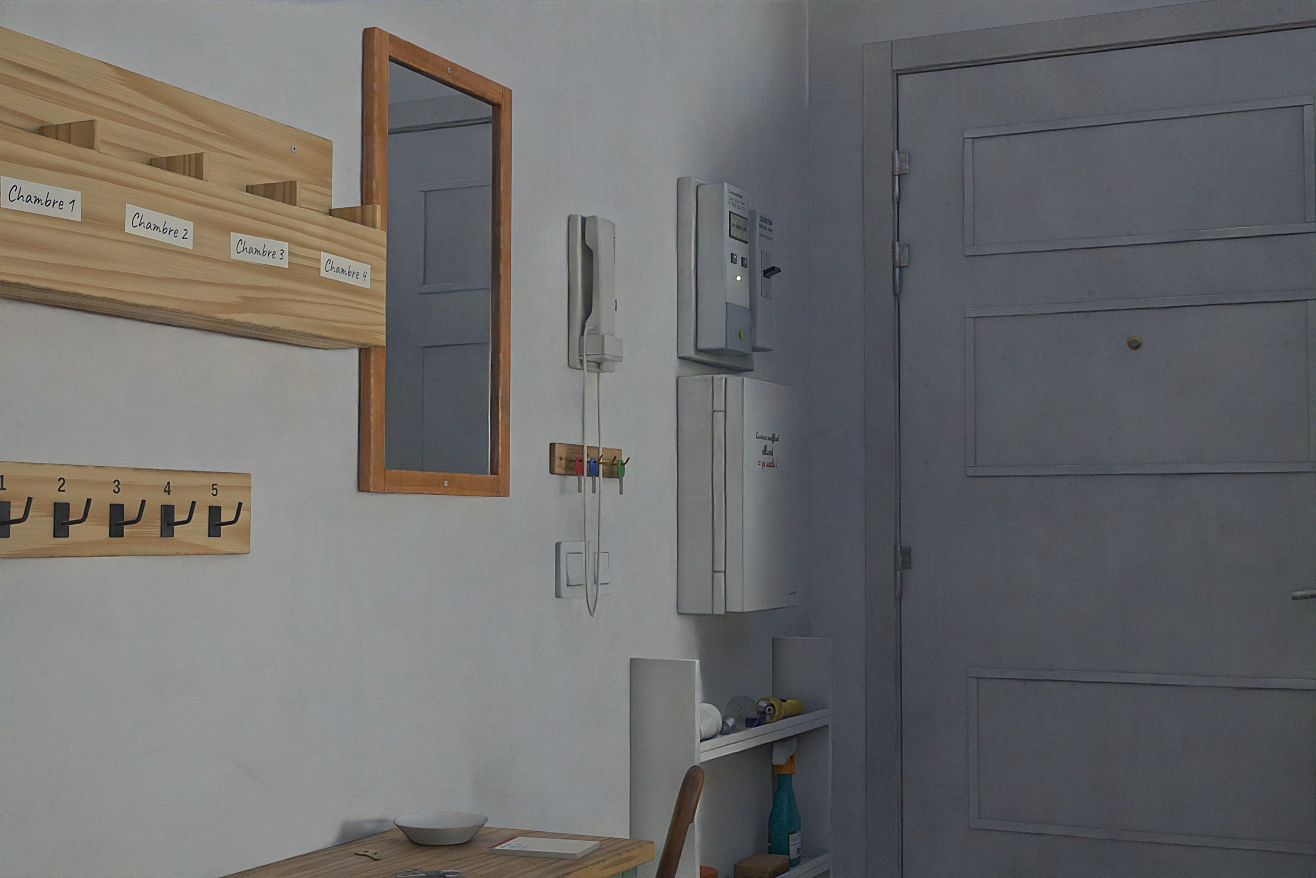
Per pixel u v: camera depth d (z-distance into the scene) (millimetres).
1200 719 3038
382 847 1917
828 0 3405
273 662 1848
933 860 3230
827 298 3374
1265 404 3018
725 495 2769
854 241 3356
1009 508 3203
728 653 2982
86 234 1496
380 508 2036
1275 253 3024
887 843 3258
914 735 3258
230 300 1669
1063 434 3167
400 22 2098
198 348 1749
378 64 2018
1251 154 3050
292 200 1782
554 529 2423
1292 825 2965
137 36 1678
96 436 1616
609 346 2455
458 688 2184
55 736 1561
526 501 2353
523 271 2359
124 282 1537
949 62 3284
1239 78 3065
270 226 1728
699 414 2789
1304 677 2968
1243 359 3038
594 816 2514
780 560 2891
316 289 1795
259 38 1849
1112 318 3139
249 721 1809
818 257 3387
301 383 1903
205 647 1749
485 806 2238
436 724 2136
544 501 2399
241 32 1822
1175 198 3102
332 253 1822
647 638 2690
